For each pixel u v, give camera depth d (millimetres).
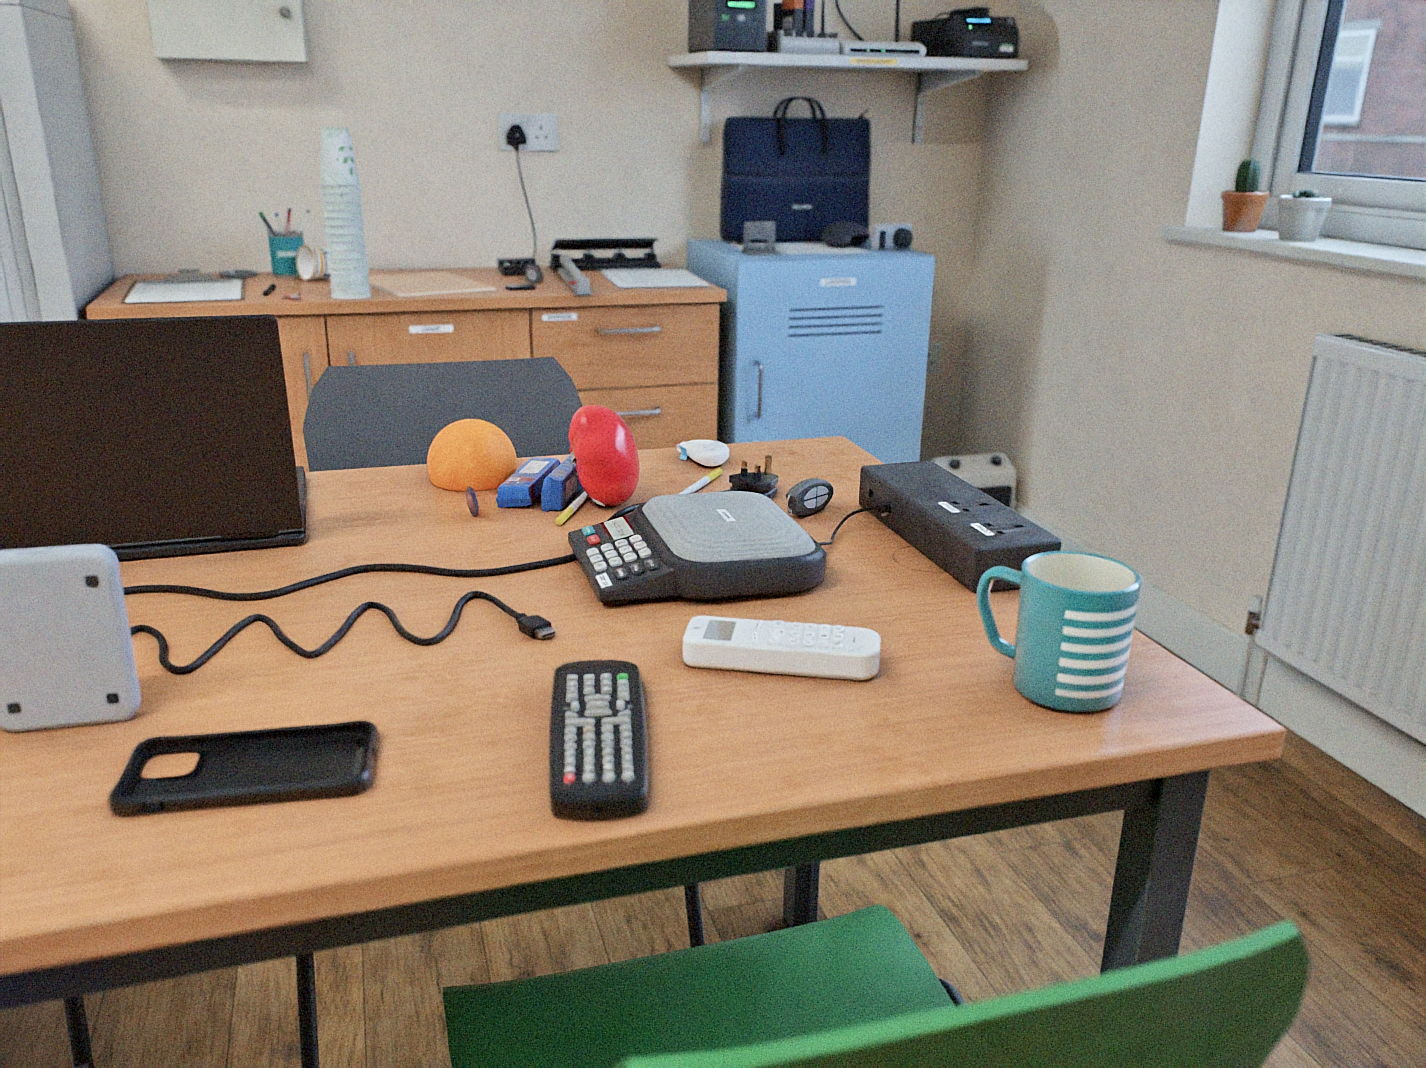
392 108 2799
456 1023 939
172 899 639
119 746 786
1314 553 2117
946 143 3228
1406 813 2053
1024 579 847
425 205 2891
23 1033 1530
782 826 733
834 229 2955
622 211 3034
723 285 2816
